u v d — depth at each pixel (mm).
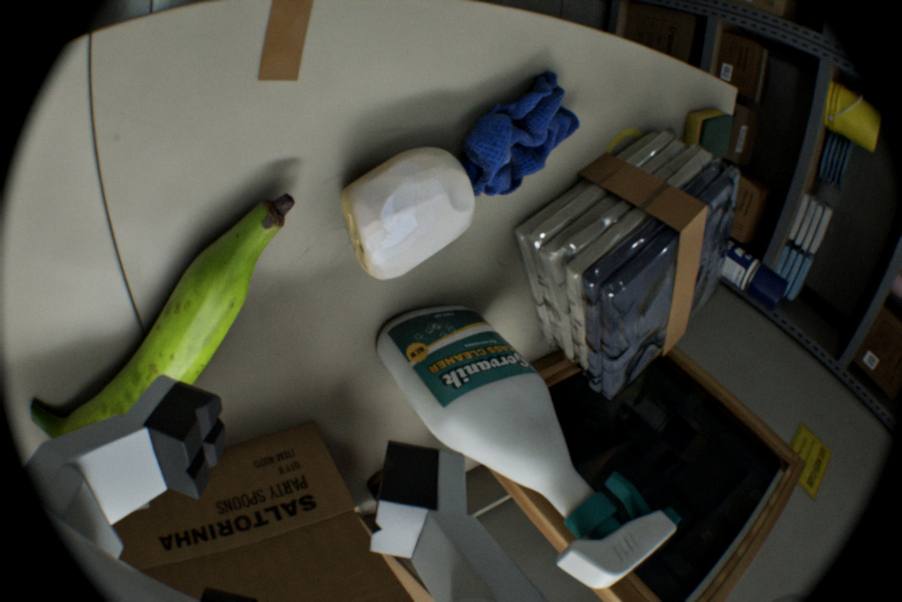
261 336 292
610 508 236
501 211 357
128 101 154
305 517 288
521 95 299
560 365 537
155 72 155
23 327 161
